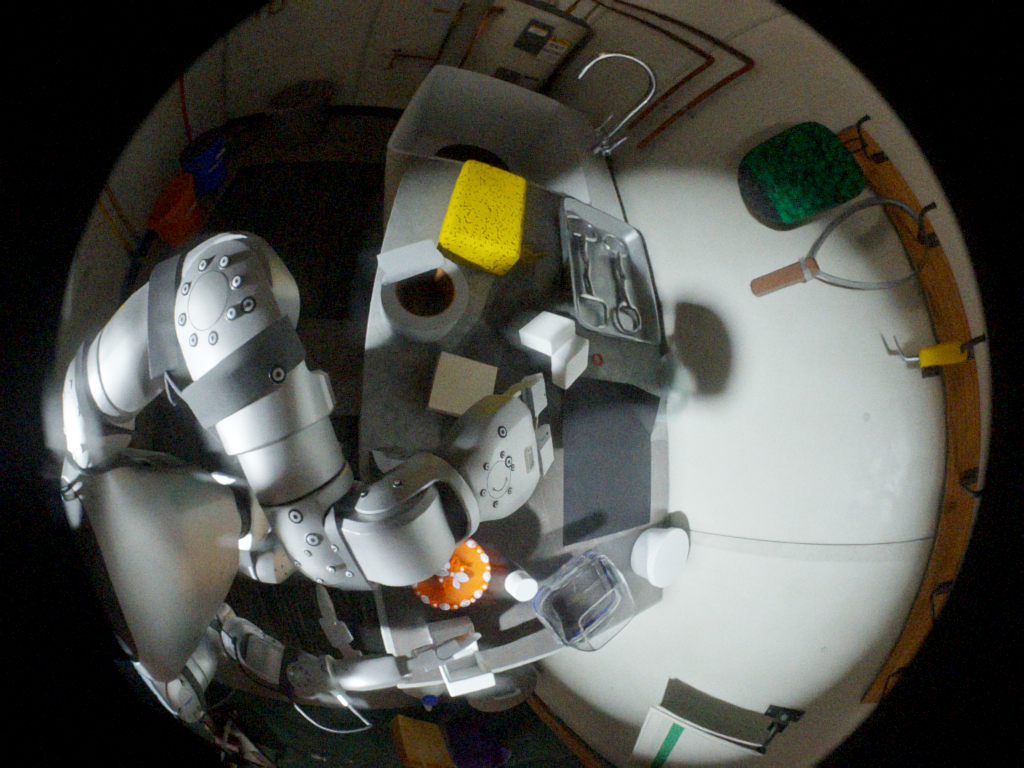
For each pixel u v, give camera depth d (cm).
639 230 65.2
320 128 99.4
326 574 11.1
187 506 13.2
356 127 116.7
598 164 66.3
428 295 39.5
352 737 62.2
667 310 59.3
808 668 15.7
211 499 18.4
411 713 85.4
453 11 50.3
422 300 39.0
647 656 51.4
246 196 83.3
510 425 19.8
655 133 51.4
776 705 16.1
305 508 10.5
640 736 31.6
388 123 127.6
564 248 50.1
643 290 59.0
